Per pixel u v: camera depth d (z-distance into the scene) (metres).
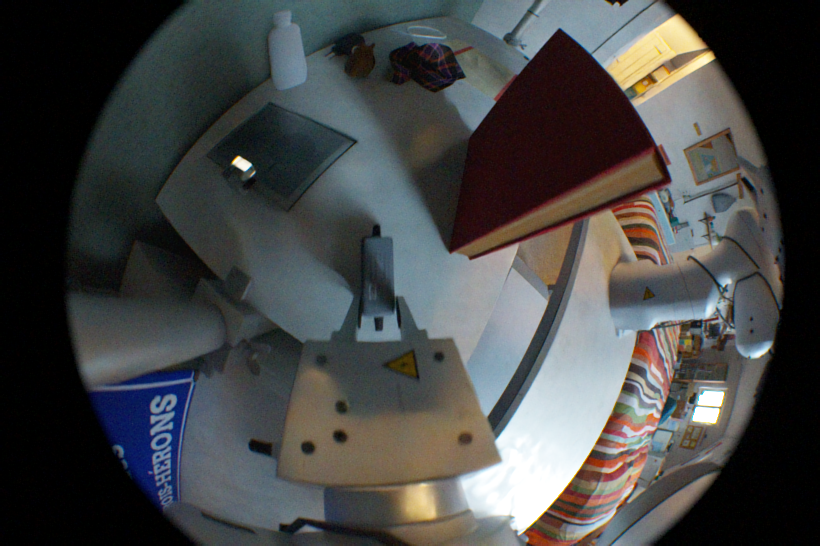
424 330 0.143
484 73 0.332
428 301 0.219
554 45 0.088
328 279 0.194
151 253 0.130
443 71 0.273
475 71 0.324
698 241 1.125
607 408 0.293
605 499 0.251
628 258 0.377
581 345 0.273
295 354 0.277
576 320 0.275
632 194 0.066
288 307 0.178
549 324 0.282
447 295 0.227
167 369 0.107
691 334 1.799
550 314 0.294
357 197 0.213
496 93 0.324
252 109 0.183
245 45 0.116
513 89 0.158
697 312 0.138
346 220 0.207
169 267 0.160
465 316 0.229
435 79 0.279
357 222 0.210
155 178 0.121
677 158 0.829
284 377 0.196
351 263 0.202
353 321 0.147
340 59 0.236
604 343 0.298
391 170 0.229
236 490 0.094
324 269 0.194
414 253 0.223
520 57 0.442
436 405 0.085
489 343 0.580
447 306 0.225
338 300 0.194
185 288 0.169
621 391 0.491
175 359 0.061
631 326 0.279
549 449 0.231
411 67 0.264
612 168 0.059
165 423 0.060
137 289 0.100
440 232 0.235
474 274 0.240
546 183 0.101
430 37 0.316
